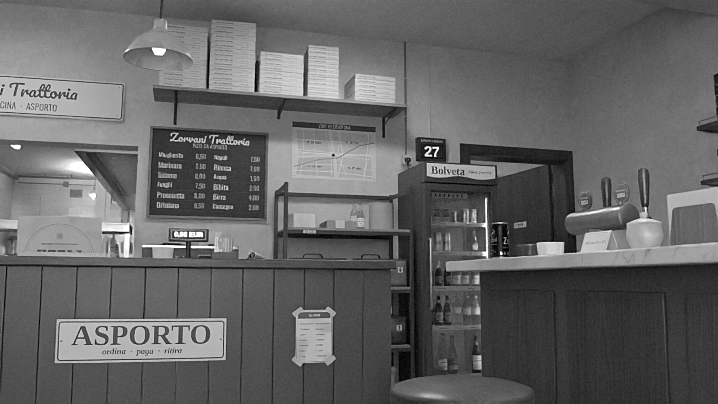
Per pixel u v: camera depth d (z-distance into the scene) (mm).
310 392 2490
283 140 4995
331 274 2573
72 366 2266
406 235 4643
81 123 4593
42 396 2225
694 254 1212
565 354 1843
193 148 4781
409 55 5388
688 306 1384
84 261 2282
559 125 5714
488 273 2331
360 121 5191
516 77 5652
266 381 2448
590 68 5479
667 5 3999
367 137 5185
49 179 12251
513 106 5606
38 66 4558
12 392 2200
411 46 5404
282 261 2481
